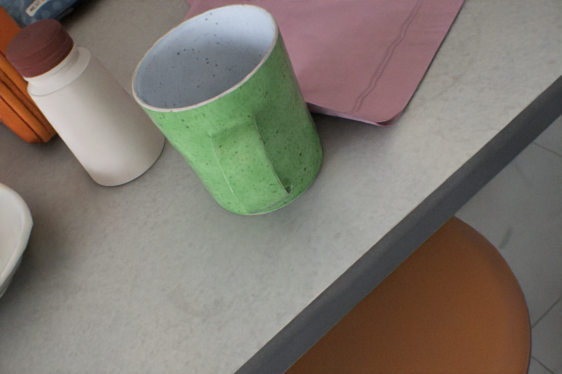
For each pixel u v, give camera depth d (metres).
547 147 1.189
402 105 0.330
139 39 0.512
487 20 0.356
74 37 0.565
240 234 0.316
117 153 0.366
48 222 0.388
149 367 0.282
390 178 0.303
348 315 0.582
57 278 0.348
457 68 0.338
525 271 1.036
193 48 0.316
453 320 0.538
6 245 0.374
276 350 0.266
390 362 0.534
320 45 0.399
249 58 0.322
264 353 0.265
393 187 0.298
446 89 0.330
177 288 0.308
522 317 0.524
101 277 0.335
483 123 0.304
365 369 0.539
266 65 0.257
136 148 0.372
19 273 0.364
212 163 0.285
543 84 0.306
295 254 0.293
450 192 0.288
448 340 0.527
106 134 0.356
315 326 0.274
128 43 0.514
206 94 0.334
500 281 0.546
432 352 0.526
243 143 0.250
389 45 0.372
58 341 0.315
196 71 0.324
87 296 0.329
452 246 0.587
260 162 0.248
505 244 1.084
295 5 0.437
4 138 0.485
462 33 0.356
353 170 0.316
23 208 0.354
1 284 0.320
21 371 0.311
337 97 0.358
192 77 0.324
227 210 0.329
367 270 0.277
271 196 0.260
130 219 0.359
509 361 0.499
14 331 0.333
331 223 0.298
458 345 0.521
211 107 0.253
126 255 0.339
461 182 0.289
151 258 0.330
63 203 0.395
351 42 0.388
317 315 0.271
